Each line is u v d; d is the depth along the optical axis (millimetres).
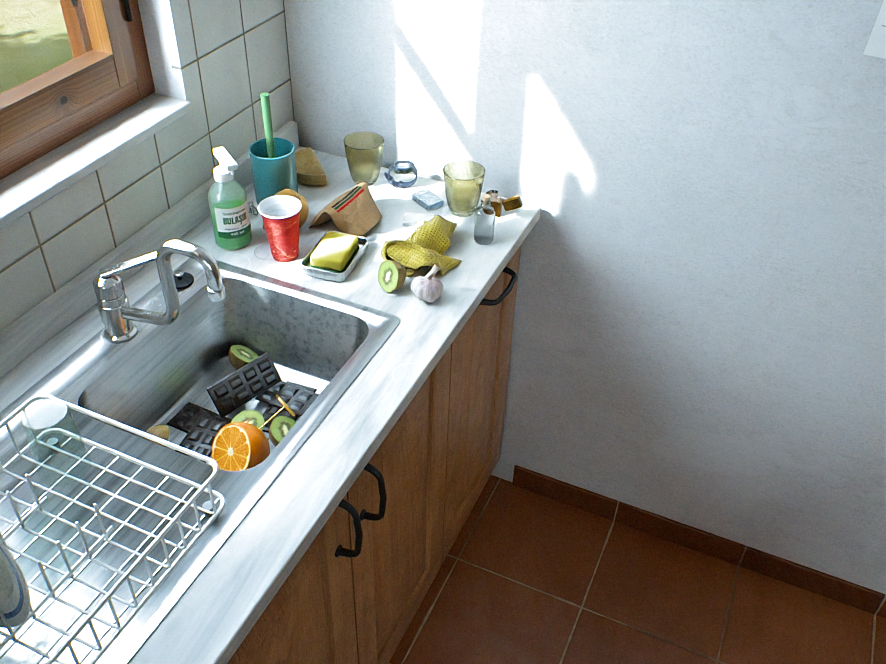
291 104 1955
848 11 1387
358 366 1406
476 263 1647
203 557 1112
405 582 1807
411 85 1803
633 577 2172
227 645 1021
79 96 1451
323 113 1939
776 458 1969
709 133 1598
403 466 1568
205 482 1093
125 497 1183
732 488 2077
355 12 1759
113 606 980
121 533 1137
